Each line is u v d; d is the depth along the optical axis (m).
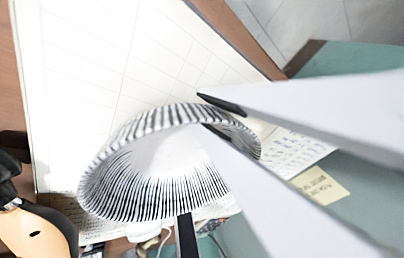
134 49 0.062
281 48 0.902
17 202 0.088
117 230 0.197
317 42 0.872
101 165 0.063
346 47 0.744
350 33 0.995
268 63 0.106
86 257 0.233
